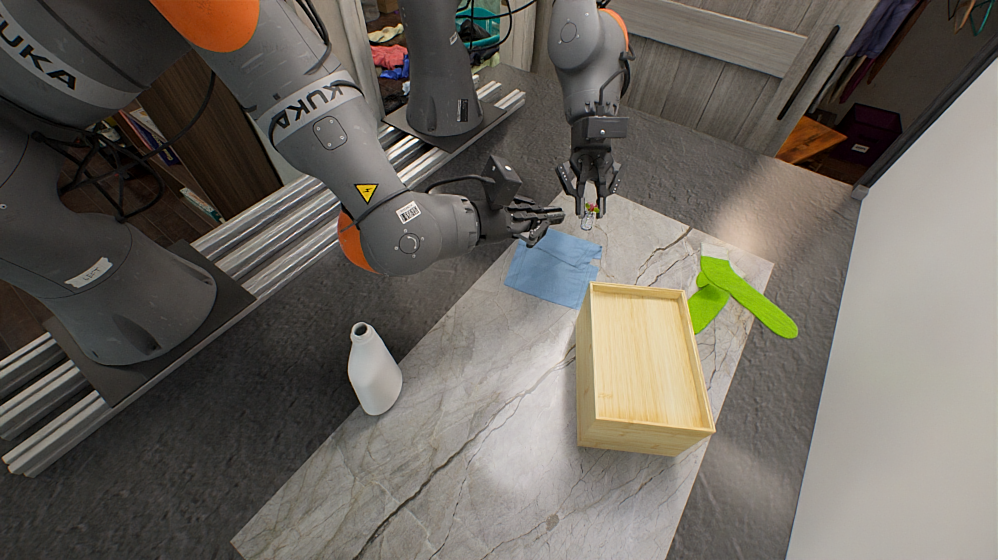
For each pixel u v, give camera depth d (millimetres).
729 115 1442
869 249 899
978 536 364
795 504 642
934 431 472
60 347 753
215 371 758
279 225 941
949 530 392
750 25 1229
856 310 804
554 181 1126
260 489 638
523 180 1125
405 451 678
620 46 673
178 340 734
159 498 627
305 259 895
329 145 479
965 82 868
